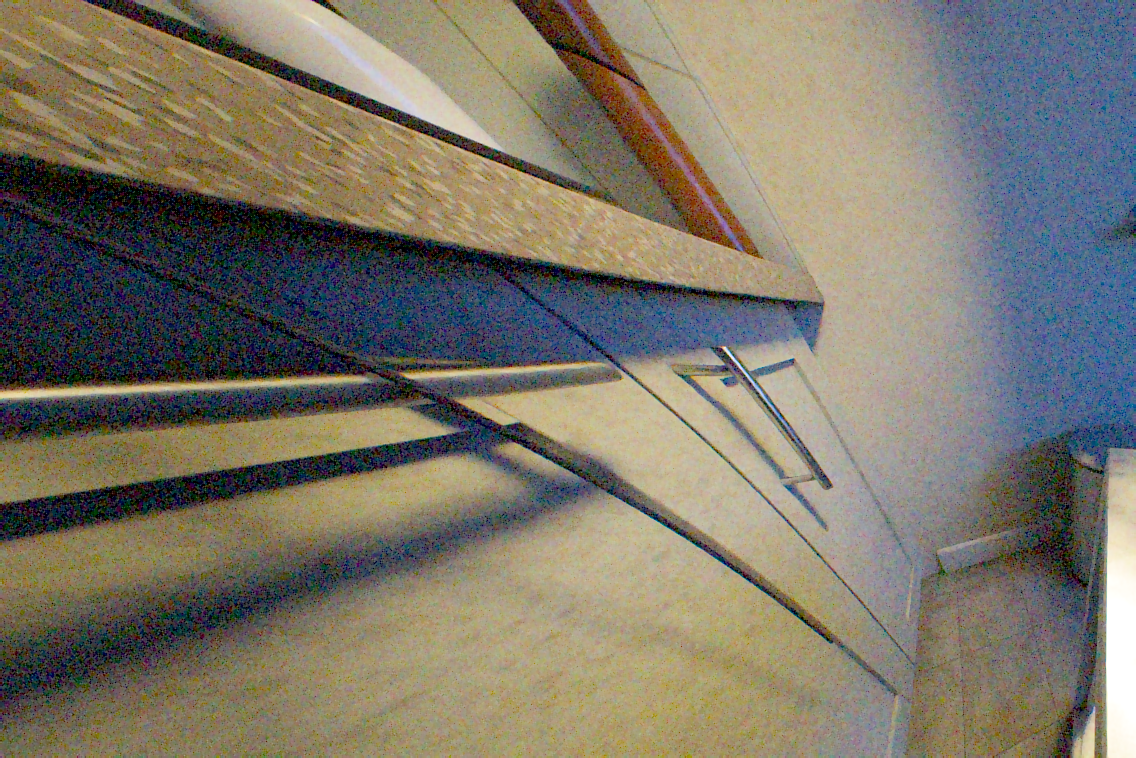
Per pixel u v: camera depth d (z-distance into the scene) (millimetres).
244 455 135
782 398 379
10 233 130
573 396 196
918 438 682
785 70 388
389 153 153
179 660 128
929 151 446
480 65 356
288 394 116
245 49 181
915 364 589
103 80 123
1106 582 111
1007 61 436
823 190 433
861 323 522
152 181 120
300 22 275
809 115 404
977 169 472
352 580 145
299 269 154
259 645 134
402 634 149
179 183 123
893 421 638
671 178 356
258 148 134
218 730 130
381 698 145
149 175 121
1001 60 434
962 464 770
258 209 130
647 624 204
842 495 467
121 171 119
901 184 452
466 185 166
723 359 253
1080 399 789
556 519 183
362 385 124
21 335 126
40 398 101
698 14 366
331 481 147
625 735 191
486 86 360
